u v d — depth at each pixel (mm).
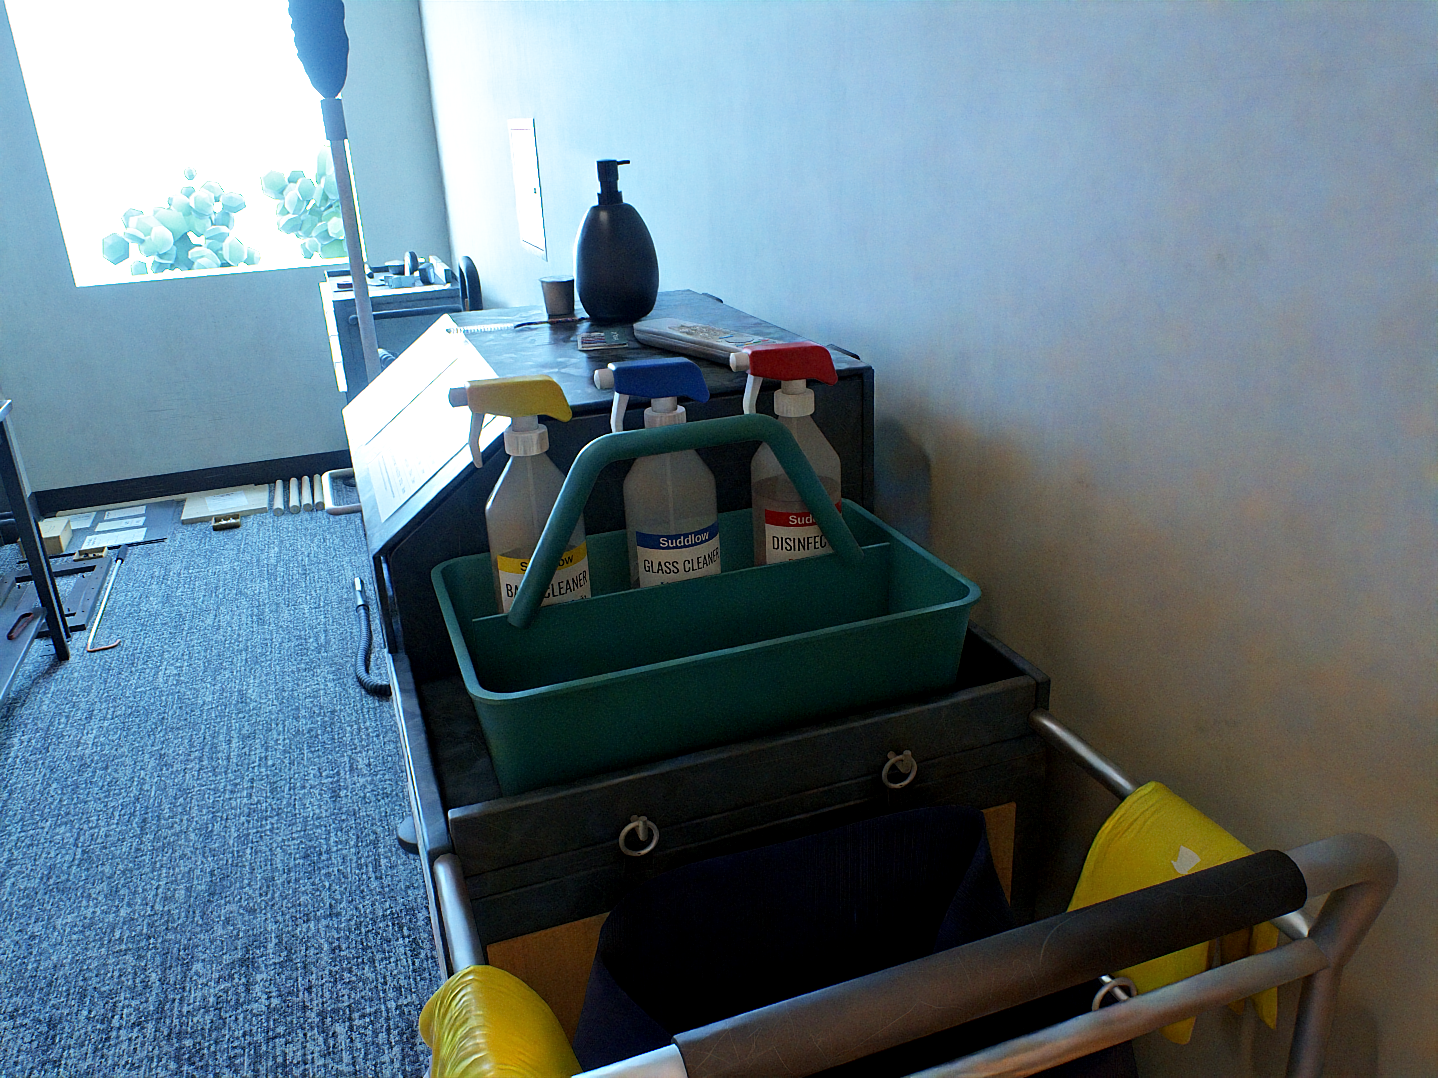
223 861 2390
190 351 4596
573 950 825
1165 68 767
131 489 4682
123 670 3255
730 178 1568
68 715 3019
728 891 843
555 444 1020
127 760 2790
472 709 998
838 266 1293
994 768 914
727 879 840
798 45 1296
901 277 1158
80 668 3280
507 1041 604
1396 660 671
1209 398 779
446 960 796
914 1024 500
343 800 2582
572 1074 674
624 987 842
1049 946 526
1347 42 634
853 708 889
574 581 939
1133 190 816
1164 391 820
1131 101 803
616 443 873
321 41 1607
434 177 4693
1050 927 535
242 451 4793
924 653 890
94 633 3478
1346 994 751
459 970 665
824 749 848
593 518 1057
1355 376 665
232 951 2129
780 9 1325
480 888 785
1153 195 797
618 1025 741
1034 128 912
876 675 882
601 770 828
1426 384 623
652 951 843
